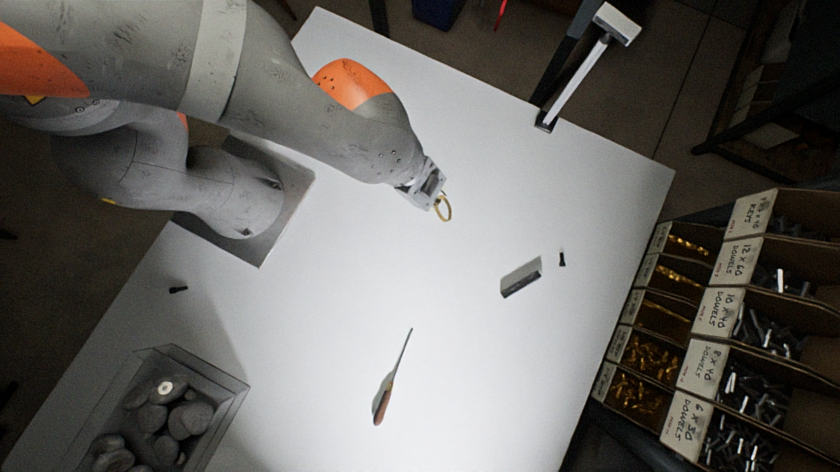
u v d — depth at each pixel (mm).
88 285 1613
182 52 263
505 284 882
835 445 563
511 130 968
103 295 1605
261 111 322
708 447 634
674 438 624
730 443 638
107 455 693
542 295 878
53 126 360
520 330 860
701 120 1804
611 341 954
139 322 857
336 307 868
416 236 906
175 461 732
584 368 843
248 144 942
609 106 1816
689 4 1947
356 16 1915
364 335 855
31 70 222
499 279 885
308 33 1025
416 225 912
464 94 989
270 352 846
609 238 908
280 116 330
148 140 517
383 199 925
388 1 1936
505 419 819
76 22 220
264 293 874
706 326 663
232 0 286
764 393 651
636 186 937
